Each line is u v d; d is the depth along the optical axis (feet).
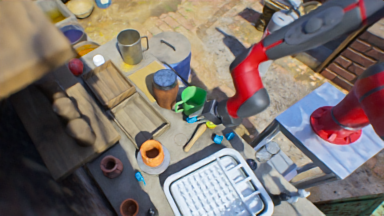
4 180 1.073
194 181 2.816
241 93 2.113
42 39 0.948
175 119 3.387
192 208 2.675
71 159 1.779
